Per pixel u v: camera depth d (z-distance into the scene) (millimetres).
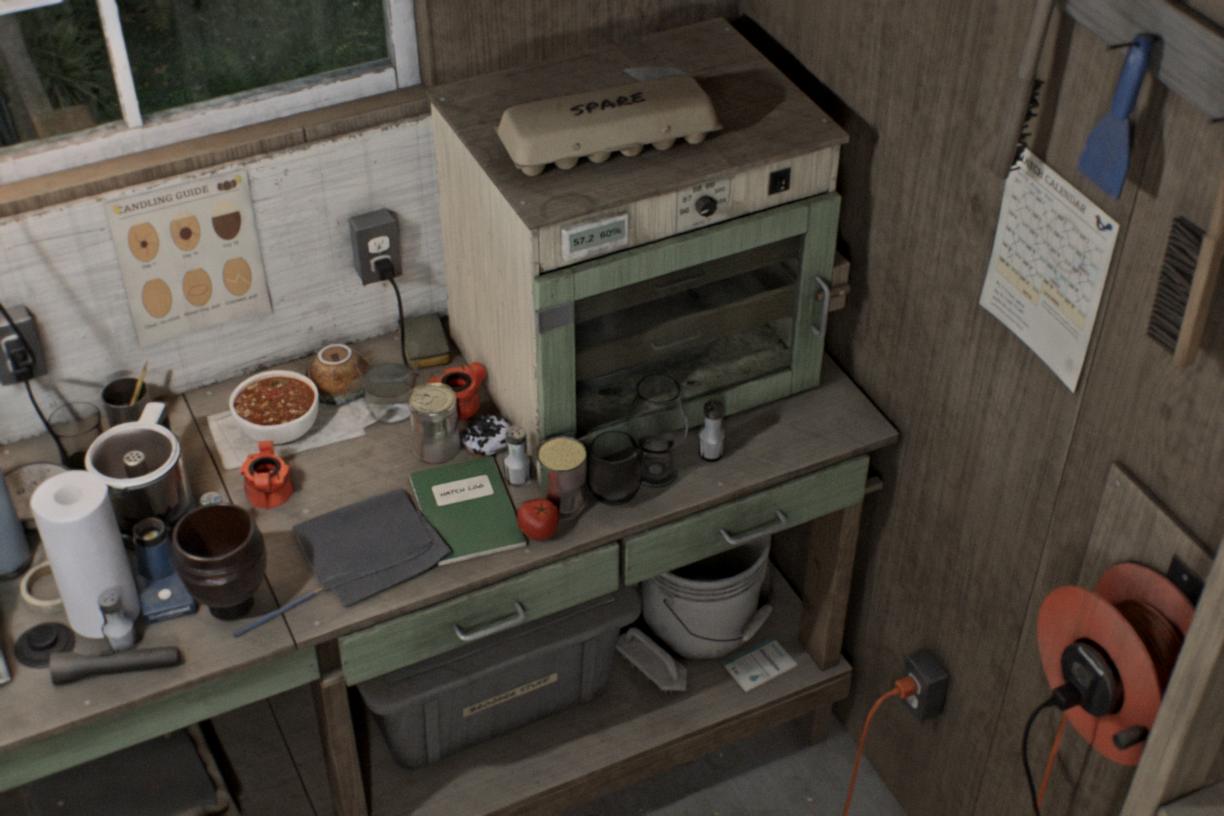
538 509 2505
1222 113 1811
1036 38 2010
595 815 3175
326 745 2683
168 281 2621
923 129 2395
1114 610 2112
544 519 2495
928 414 2630
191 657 2362
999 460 2480
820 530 2942
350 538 2514
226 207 2581
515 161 2338
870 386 2778
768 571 3191
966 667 2770
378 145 2637
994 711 2728
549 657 2899
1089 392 2222
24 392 2635
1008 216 2265
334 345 2772
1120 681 2258
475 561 2499
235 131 2566
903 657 2974
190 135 2543
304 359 2841
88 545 2266
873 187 2572
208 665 2351
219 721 3040
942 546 2719
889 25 2394
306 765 2970
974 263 2380
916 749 3040
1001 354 2388
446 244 2728
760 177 2441
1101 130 1953
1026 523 2464
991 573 2602
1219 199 1805
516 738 3014
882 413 2768
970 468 2563
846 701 3262
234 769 2963
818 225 2532
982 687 2740
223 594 2325
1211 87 1814
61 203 2468
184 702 2373
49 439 2693
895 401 2715
